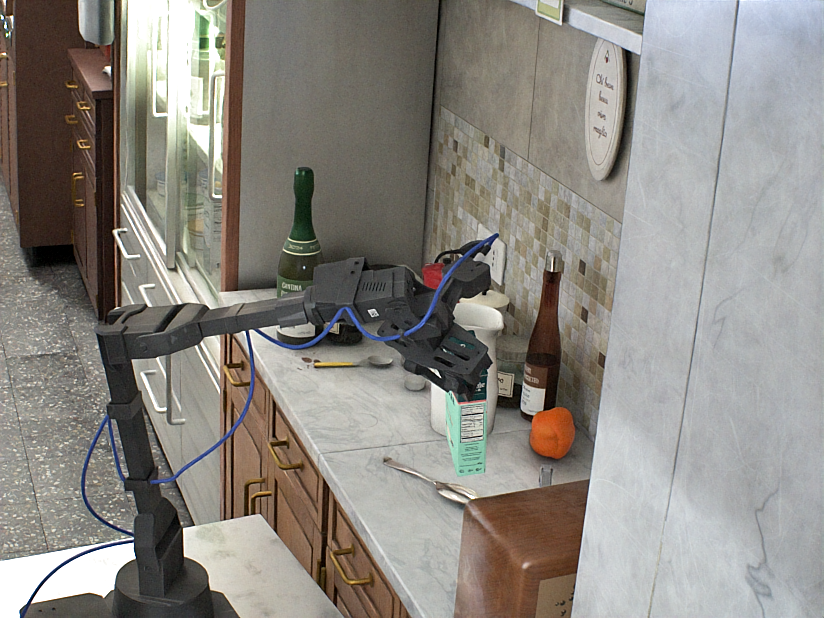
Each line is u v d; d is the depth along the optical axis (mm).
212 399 3033
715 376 1166
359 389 2360
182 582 1754
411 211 2856
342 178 2774
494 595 1549
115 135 4078
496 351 2299
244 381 2667
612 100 2057
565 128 2251
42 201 5188
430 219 2859
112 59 4289
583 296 2237
